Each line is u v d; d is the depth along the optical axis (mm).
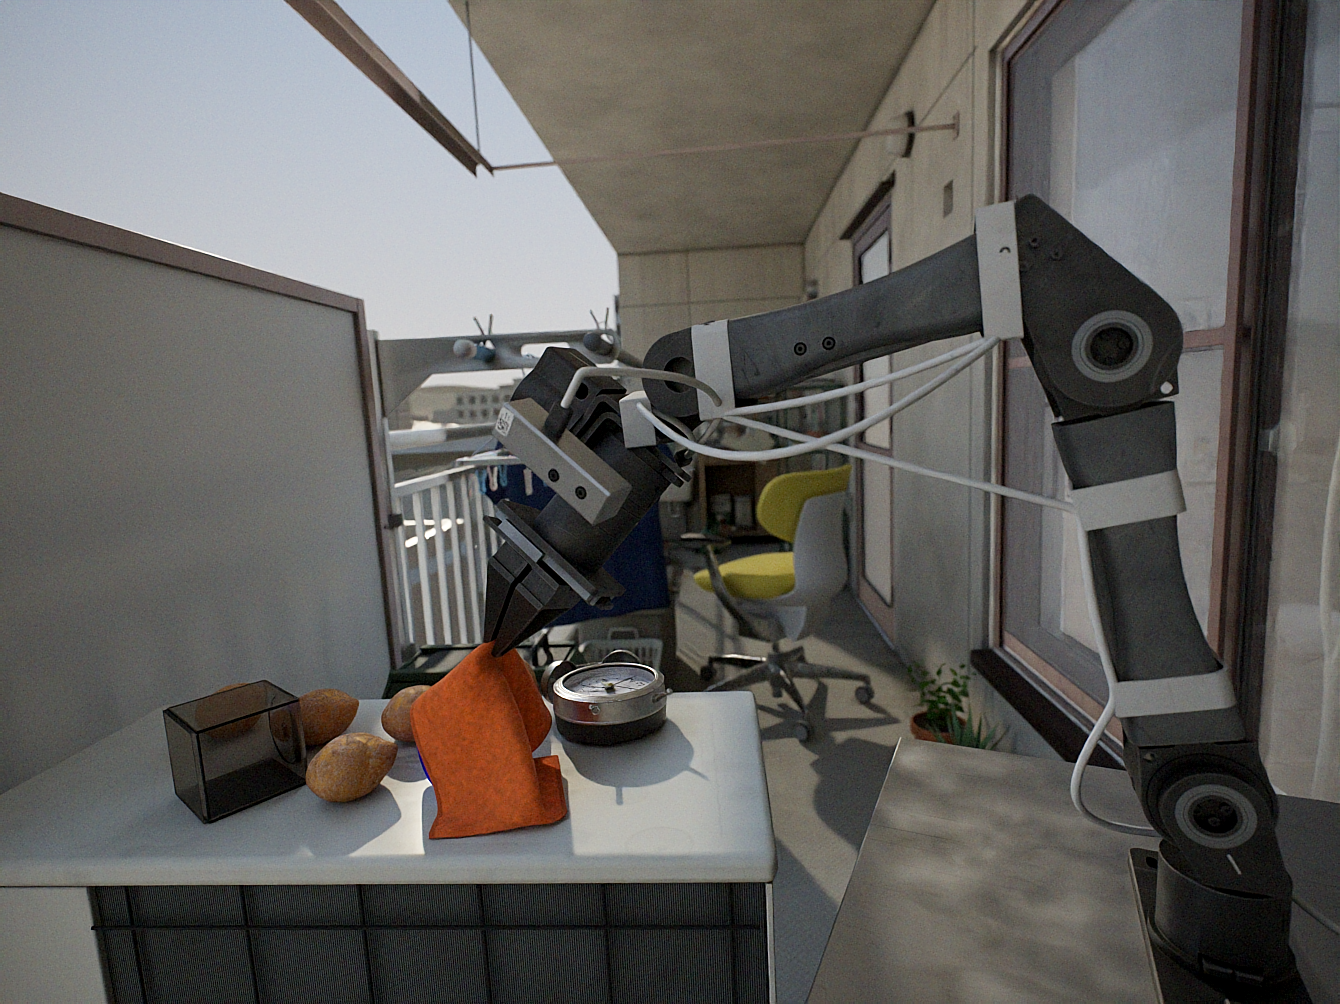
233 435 1035
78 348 788
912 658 3024
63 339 770
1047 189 1869
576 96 2977
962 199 2215
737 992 513
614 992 519
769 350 462
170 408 918
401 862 506
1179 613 398
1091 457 404
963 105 2175
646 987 517
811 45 2645
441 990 527
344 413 1346
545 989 522
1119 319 379
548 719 638
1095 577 432
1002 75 1888
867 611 3957
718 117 3269
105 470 817
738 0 2325
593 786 589
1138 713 412
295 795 598
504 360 1456
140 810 587
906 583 3078
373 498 1446
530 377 537
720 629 3772
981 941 466
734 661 2951
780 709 2761
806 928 1613
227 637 1006
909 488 2968
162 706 810
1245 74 1055
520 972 521
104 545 811
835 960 457
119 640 826
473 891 514
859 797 2129
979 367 2034
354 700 703
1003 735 1936
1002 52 1882
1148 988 424
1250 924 404
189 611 936
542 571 513
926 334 429
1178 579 397
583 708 654
